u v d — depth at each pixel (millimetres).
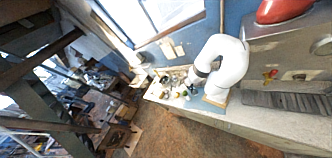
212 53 319
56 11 1019
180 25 677
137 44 1143
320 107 380
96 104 4610
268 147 879
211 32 590
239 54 255
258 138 685
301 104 413
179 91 905
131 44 1165
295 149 548
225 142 1070
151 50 1015
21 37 972
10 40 916
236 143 1015
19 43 1073
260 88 550
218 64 781
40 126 1016
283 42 295
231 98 603
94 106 4583
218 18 509
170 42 802
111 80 2792
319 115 374
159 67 1292
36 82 1476
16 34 940
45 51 1010
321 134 349
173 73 1164
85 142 2056
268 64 378
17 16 767
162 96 970
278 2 264
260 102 497
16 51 1149
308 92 434
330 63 294
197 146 1194
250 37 327
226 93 557
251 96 538
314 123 372
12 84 973
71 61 4119
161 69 1281
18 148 4072
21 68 899
